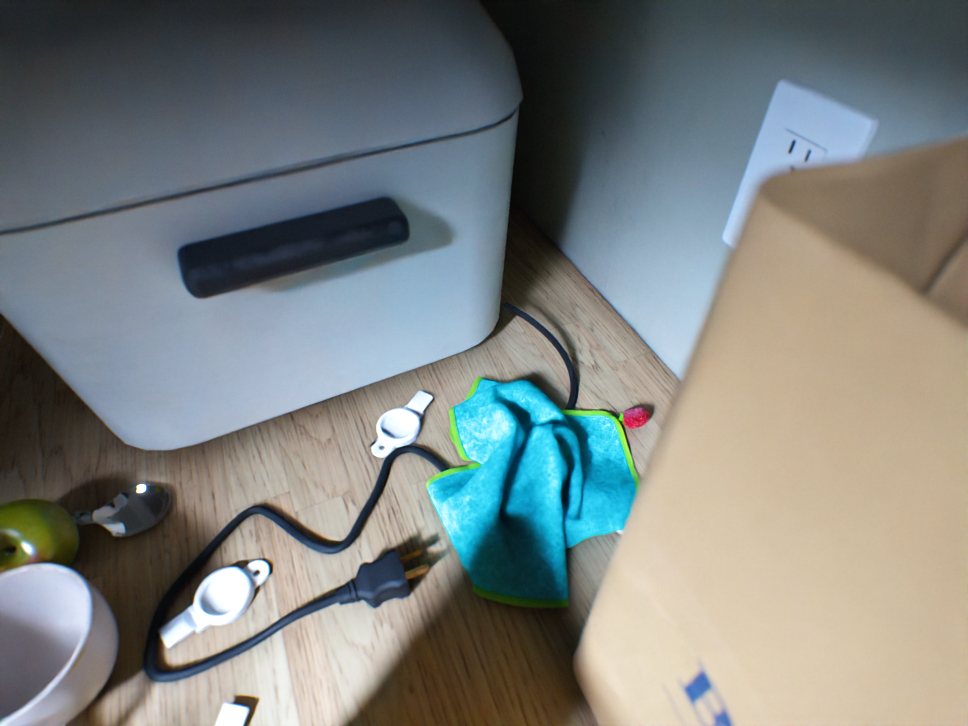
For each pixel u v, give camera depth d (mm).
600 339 562
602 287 609
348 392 515
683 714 211
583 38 508
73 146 282
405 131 348
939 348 86
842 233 137
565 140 589
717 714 185
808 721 141
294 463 462
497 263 480
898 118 287
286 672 354
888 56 283
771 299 114
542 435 440
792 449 121
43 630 360
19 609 351
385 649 363
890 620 107
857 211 132
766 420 126
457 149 374
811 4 310
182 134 299
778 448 126
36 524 371
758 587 146
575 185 597
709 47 383
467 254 443
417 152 362
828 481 114
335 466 459
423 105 345
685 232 460
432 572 398
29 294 320
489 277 480
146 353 375
